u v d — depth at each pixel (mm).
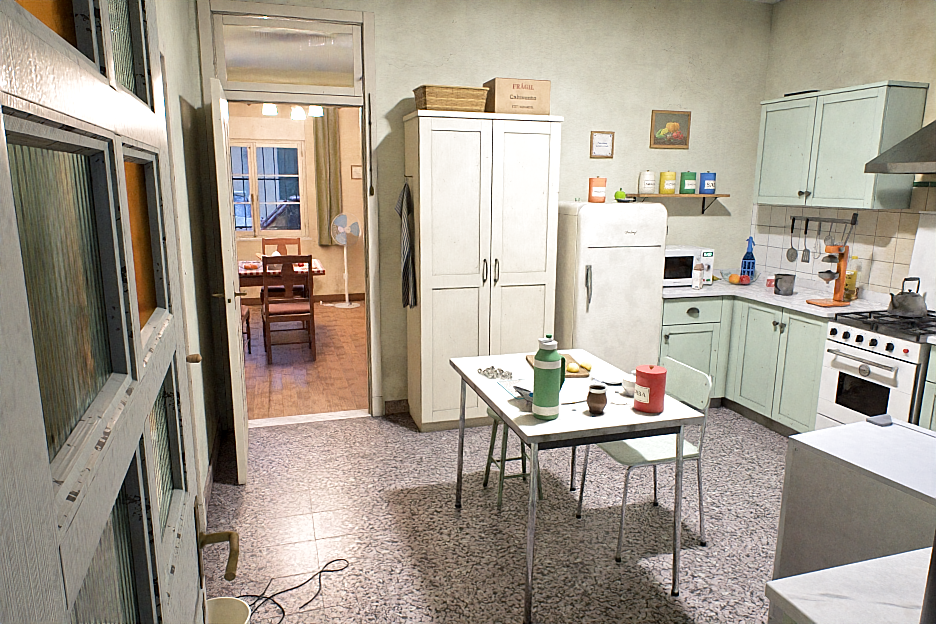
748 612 2447
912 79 3765
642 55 4525
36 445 317
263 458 3758
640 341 4215
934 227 3627
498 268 3996
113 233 567
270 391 4950
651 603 2494
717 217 4976
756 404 4308
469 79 4198
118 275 575
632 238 4046
